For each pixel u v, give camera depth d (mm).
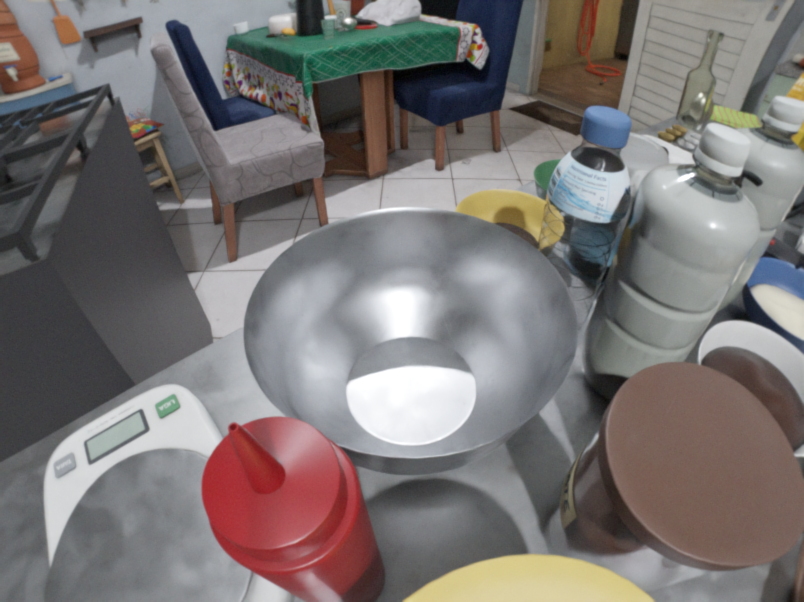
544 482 290
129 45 1791
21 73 1390
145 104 2040
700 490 156
